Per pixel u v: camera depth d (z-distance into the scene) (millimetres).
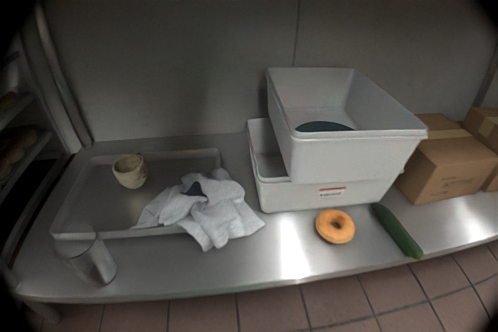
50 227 561
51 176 838
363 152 506
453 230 642
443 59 958
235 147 932
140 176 679
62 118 885
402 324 645
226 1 734
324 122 698
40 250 556
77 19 685
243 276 541
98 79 821
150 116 946
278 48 854
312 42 856
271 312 679
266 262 569
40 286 484
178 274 539
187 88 898
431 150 670
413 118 530
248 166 844
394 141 493
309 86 805
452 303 681
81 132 865
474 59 971
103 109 894
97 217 625
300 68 767
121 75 827
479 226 650
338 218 639
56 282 498
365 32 854
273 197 631
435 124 797
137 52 789
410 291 722
